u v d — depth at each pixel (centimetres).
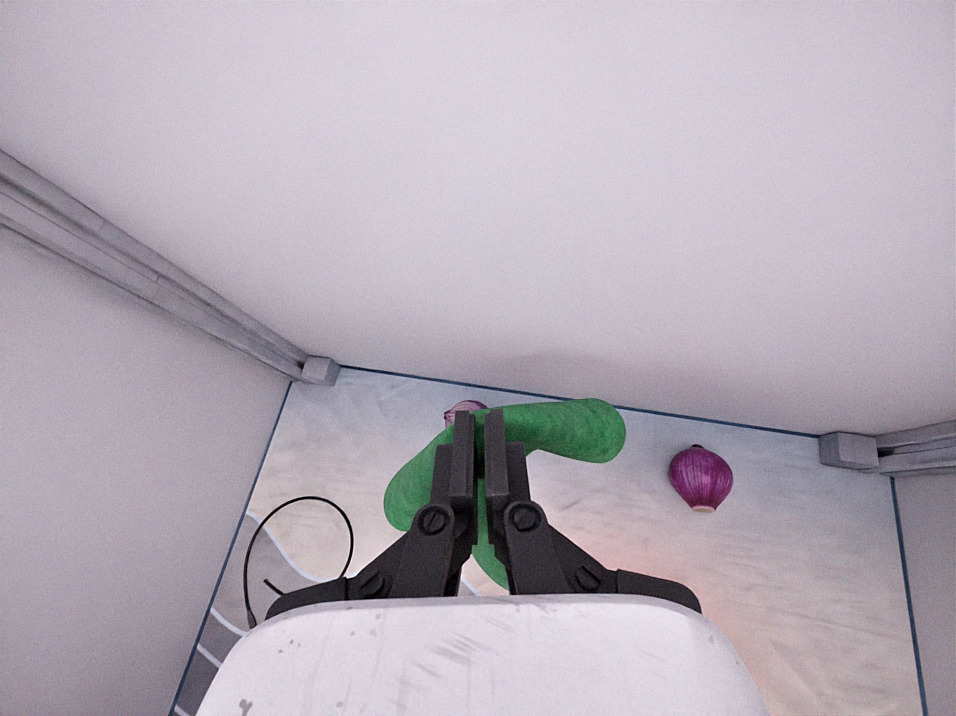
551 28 13.5
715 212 19.7
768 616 45.2
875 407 39.0
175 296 38.8
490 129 17.7
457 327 39.8
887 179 16.4
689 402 48.3
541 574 9.5
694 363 37.2
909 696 41.5
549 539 10.3
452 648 7.1
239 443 54.7
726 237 21.2
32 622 34.5
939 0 11.2
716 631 7.3
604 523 50.6
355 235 27.6
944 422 39.2
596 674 6.7
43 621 35.3
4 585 32.3
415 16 14.0
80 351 35.1
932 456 39.8
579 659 6.9
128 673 43.7
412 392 60.0
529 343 40.2
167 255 36.6
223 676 7.1
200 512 50.0
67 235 29.9
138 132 22.1
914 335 26.4
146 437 41.9
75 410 35.3
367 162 20.9
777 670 43.5
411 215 24.4
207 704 6.8
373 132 19.0
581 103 15.8
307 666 7.0
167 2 15.2
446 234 25.5
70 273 33.6
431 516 11.0
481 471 14.2
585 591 9.7
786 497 49.0
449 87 16.2
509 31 13.9
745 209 19.2
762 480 49.9
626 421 54.5
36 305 31.8
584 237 23.3
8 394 30.9
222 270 37.5
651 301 28.5
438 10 13.7
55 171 27.3
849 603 44.7
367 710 6.4
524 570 9.6
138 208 29.8
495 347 43.0
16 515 32.4
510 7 13.2
